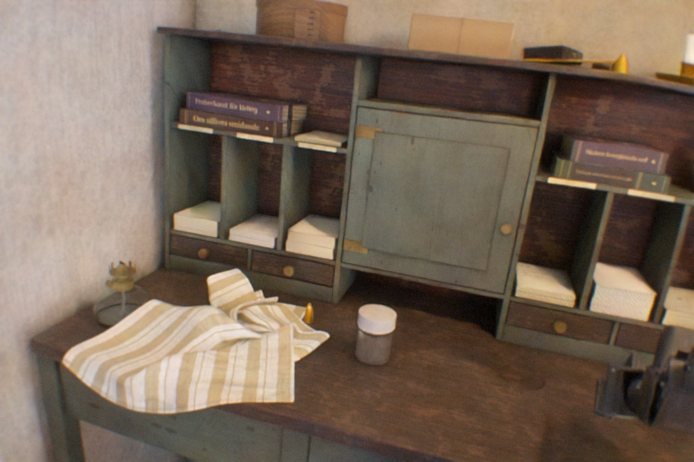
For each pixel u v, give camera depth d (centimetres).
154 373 85.2
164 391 85.3
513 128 100.0
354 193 111.8
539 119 102.1
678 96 106.2
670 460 76.7
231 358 92.2
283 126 115.0
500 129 100.7
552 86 96.5
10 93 82.4
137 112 116.5
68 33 92.5
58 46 90.8
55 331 96.1
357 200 112.0
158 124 124.6
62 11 89.6
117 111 110.1
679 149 108.9
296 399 84.7
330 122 127.6
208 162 138.8
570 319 106.6
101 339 94.1
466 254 108.3
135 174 119.6
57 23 89.1
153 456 147.9
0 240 86.0
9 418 91.8
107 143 108.9
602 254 118.8
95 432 120.1
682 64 96.7
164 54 122.1
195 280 125.0
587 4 108.0
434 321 117.2
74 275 106.1
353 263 116.1
